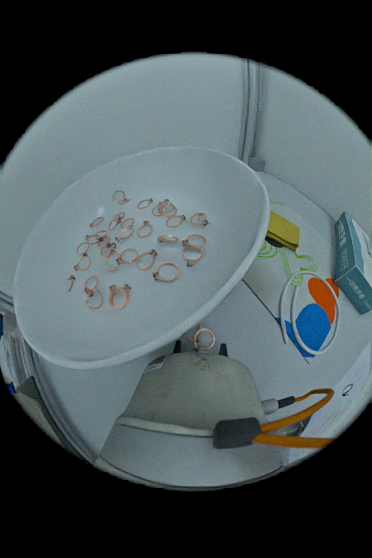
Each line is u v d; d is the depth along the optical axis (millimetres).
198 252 134
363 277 81
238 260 81
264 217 52
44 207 121
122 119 104
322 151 124
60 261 120
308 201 237
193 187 163
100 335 85
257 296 136
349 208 151
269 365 102
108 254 130
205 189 153
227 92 109
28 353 71
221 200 137
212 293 89
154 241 145
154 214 164
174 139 190
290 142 176
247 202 94
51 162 79
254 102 123
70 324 81
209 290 99
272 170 285
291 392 81
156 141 176
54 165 88
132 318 105
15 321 107
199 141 220
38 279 79
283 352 106
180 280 121
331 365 83
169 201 167
